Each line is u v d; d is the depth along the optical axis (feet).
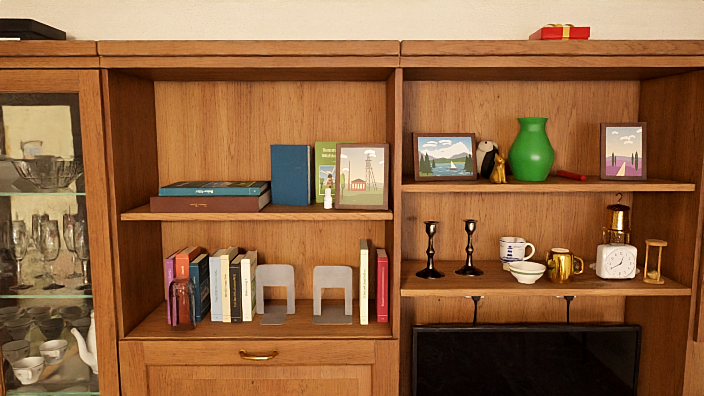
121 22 5.623
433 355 5.324
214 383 4.846
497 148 5.379
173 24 5.628
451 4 5.615
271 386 4.852
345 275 5.352
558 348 5.321
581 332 5.299
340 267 5.340
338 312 5.490
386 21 5.635
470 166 5.130
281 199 5.311
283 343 4.794
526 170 5.054
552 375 5.359
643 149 5.068
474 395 5.384
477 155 5.253
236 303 5.170
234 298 5.163
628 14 5.638
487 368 5.346
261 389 4.856
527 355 5.329
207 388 4.852
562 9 5.628
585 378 5.365
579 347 5.321
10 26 4.738
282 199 5.307
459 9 5.622
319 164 5.424
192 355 4.805
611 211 5.404
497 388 5.375
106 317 4.752
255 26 5.635
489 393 5.382
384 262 5.150
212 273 5.199
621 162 5.100
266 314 5.434
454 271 5.418
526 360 5.336
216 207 4.788
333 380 4.847
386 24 5.639
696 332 4.818
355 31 5.648
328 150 5.405
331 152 5.407
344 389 4.860
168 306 5.170
